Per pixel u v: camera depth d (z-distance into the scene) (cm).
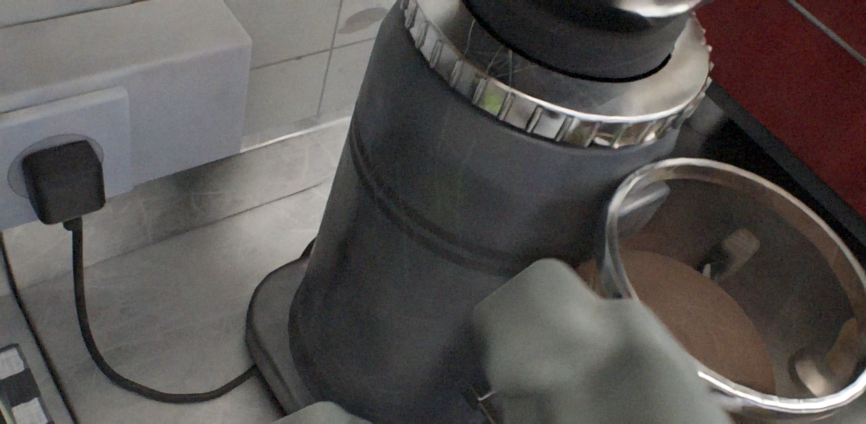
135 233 59.4
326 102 63.4
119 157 44.7
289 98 60.2
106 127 42.3
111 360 55.2
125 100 41.7
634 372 8.8
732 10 76.2
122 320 57.3
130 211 57.0
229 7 49.6
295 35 55.2
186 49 43.4
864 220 73.7
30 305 56.2
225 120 49.1
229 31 45.2
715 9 77.7
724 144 88.7
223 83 46.5
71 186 40.6
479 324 10.1
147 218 58.9
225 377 56.6
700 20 79.4
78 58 40.9
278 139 61.3
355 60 61.4
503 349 9.6
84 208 42.5
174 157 49.0
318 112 63.8
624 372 8.9
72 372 54.0
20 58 39.9
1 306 55.6
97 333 56.2
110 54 41.7
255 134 60.9
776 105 75.9
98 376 54.3
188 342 57.5
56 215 41.6
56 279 57.9
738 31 76.5
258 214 66.2
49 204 40.7
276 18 52.8
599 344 9.4
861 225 74.1
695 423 8.0
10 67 39.4
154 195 57.3
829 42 69.8
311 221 67.2
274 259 63.9
